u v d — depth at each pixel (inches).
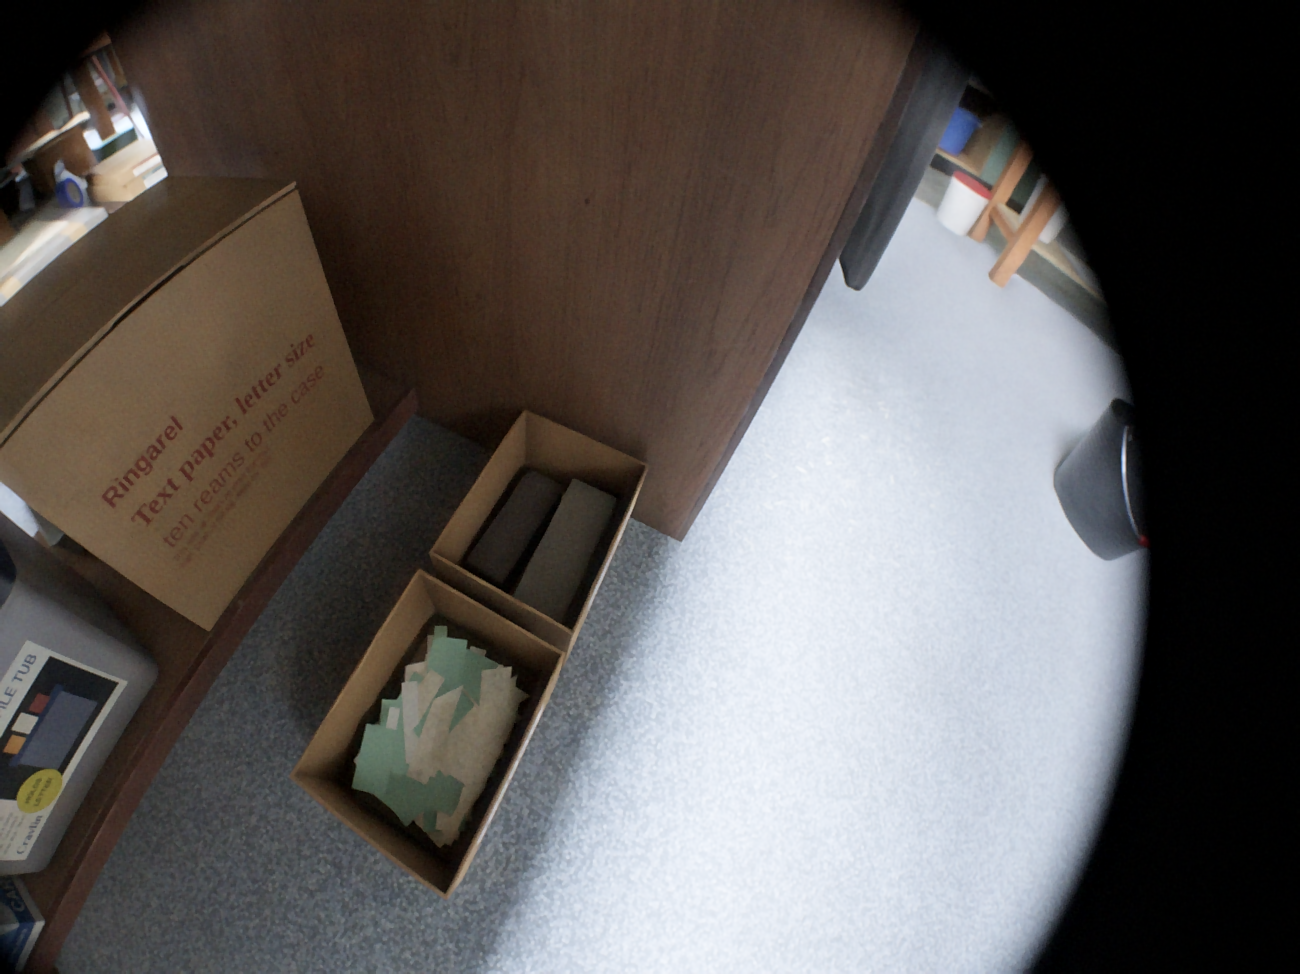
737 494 26.95
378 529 25.64
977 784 18.43
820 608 23.45
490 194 15.03
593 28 9.27
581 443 22.62
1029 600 23.45
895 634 22.64
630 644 22.61
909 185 11.77
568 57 10.19
